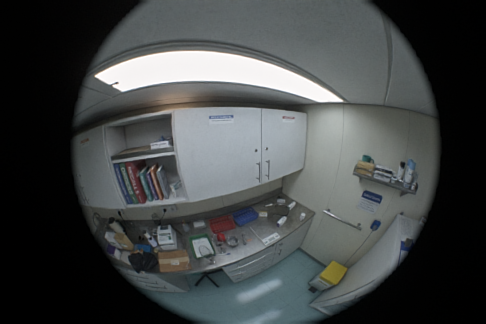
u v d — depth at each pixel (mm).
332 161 901
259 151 848
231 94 716
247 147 790
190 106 809
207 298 378
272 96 806
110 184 276
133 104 409
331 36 118
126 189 385
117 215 407
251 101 1028
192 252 551
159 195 549
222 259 571
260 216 1101
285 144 977
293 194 1364
